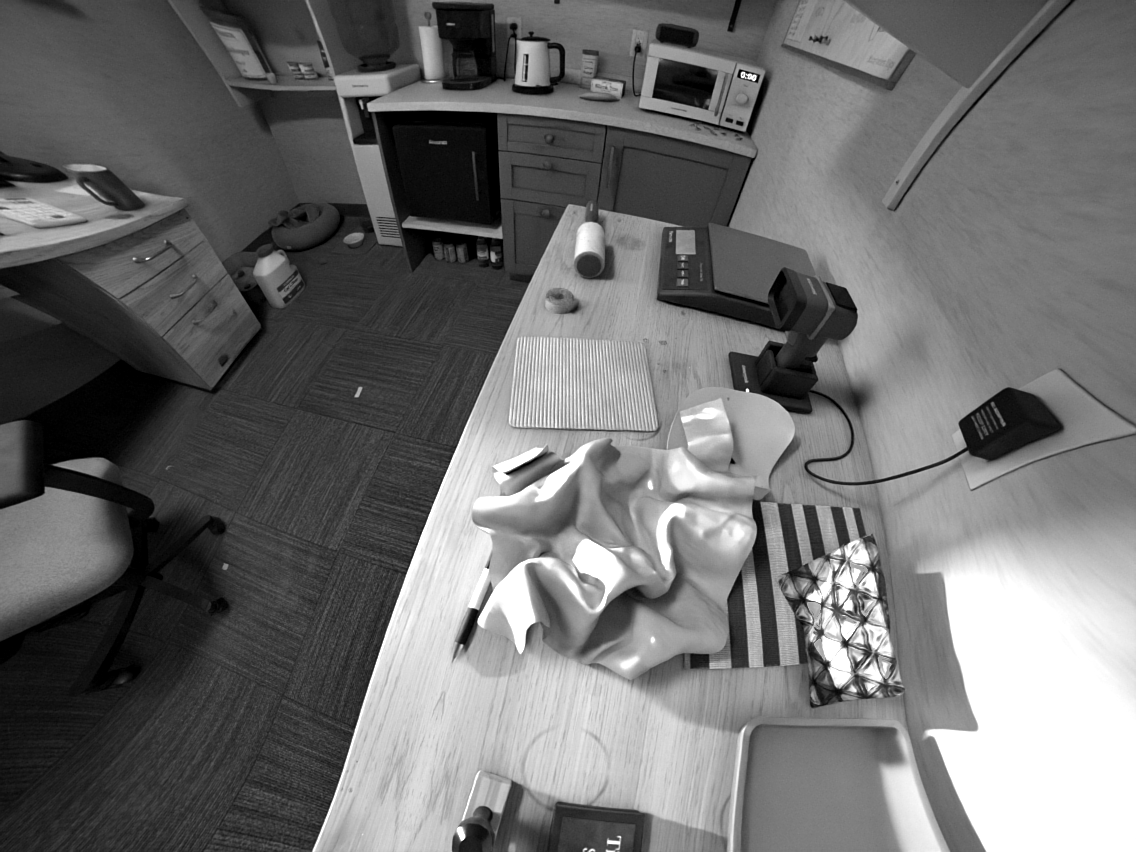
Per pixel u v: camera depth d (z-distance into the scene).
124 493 0.729
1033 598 0.230
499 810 0.233
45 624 0.881
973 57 0.328
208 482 1.238
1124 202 0.236
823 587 0.335
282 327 1.716
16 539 0.668
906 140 0.440
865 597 0.288
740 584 0.367
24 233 0.846
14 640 0.641
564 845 0.224
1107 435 0.212
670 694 0.310
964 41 0.321
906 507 0.389
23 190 0.968
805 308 0.373
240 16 1.360
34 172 1.005
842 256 0.616
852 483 0.397
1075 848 0.208
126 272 0.970
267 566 1.112
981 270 0.316
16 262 0.806
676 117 1.288
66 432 1.276
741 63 1.060
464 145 1.397
